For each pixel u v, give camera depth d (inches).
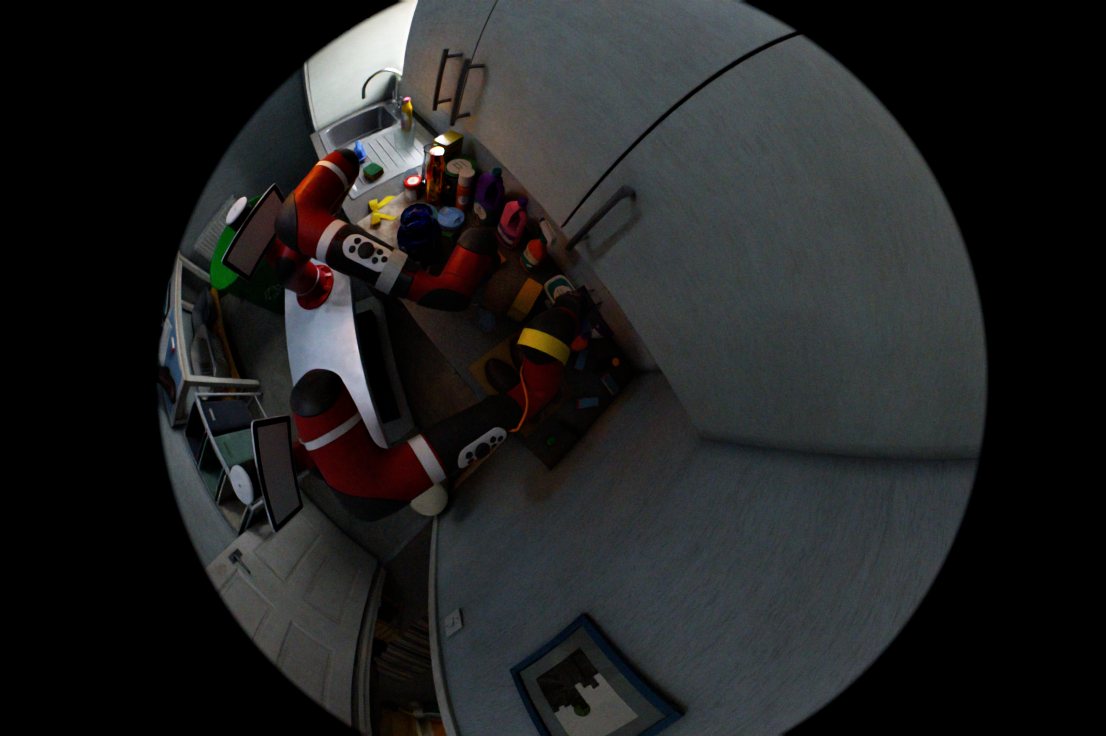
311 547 26.19
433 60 5.51
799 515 9.82
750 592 8.29
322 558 26.86
